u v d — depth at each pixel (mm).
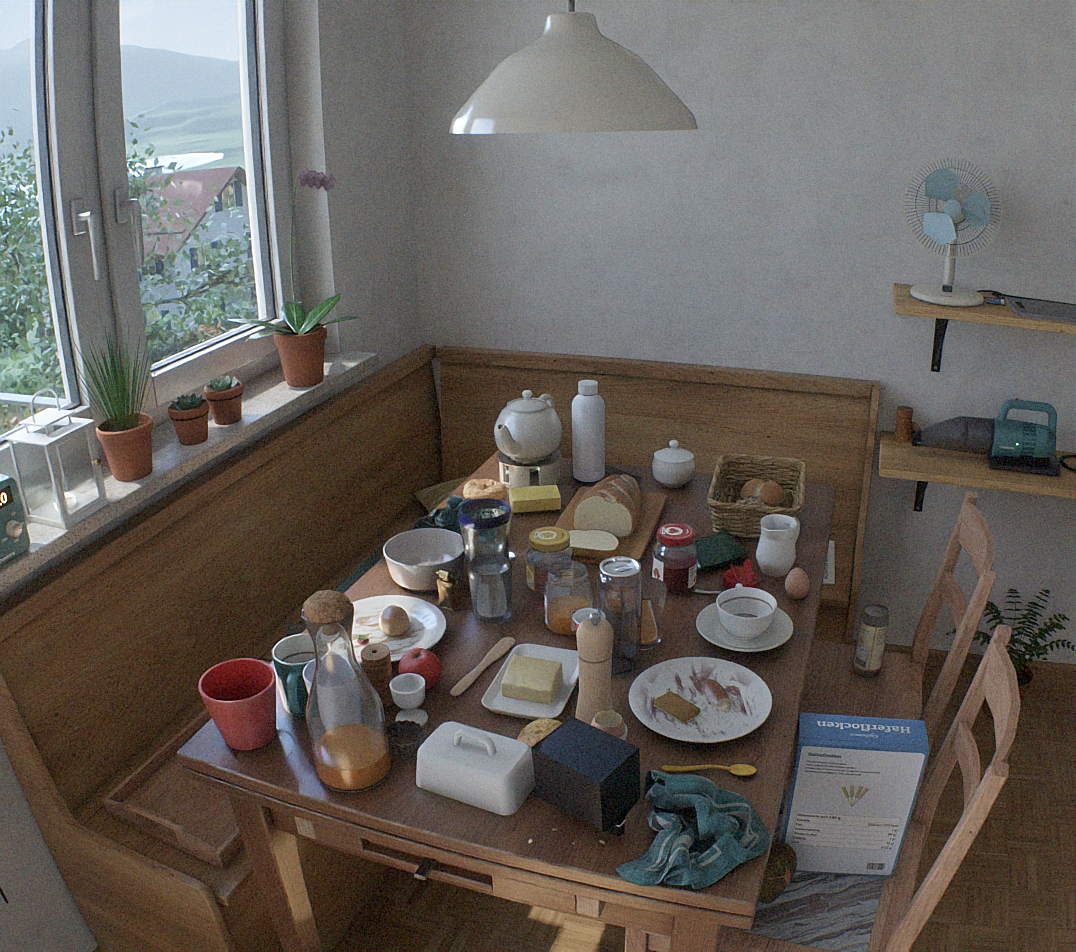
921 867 1856
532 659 1341
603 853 1031
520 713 1265
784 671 1360
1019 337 2171
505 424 1964
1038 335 2151
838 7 2023
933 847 1910
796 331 2378
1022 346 2177
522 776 1111
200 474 1871
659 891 980
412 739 1237
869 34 2024
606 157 2375
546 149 2420
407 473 2642
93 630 1539
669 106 1184
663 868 993
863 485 2359
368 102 2300
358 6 2171
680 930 1050
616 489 1760
